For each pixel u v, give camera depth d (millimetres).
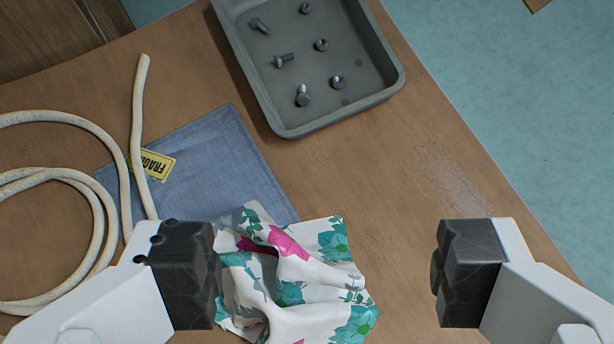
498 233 91
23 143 586
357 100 561
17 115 583
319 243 519
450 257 89
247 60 583
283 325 431
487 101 1575
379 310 500
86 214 557
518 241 89
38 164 578
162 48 605
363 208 530
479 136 1546
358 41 580
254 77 574
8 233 559
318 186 541
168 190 554
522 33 1622
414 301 499
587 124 1524
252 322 484
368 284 508
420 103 556
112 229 536
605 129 1514
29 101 599
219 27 605
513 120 1550
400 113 555
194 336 510
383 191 533
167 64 599
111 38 1055
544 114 1546
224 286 483
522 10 1641
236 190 547
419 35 1658
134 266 84
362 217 527
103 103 592
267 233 437
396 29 583
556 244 1439
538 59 1594
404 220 522
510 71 1594
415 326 493
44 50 652
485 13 1653
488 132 1547
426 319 494
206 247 95
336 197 536
